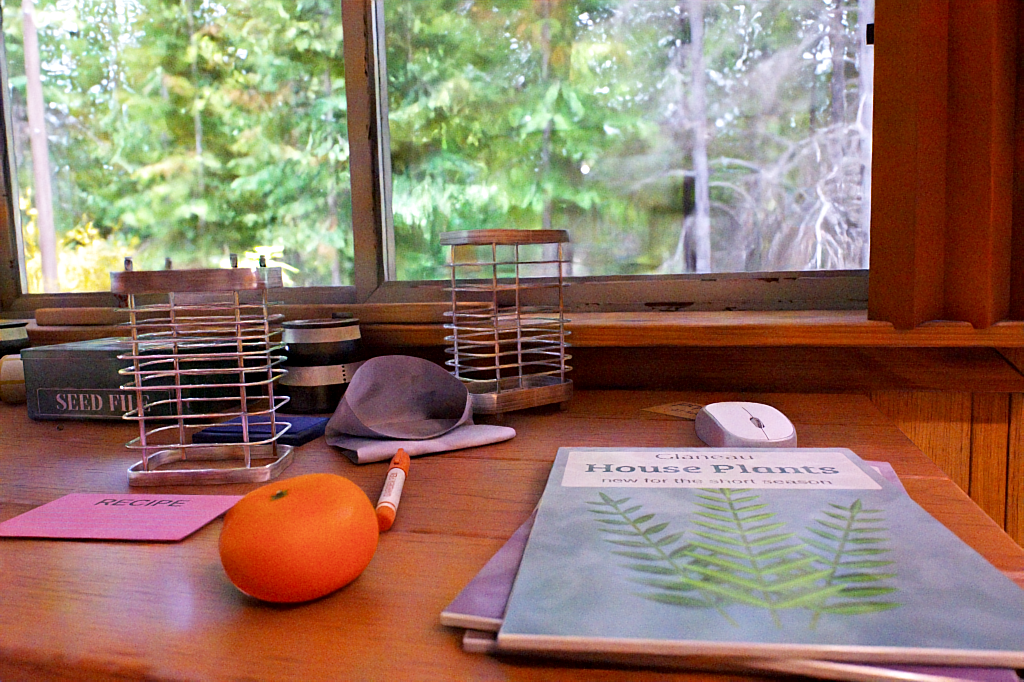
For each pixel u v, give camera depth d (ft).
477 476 1.678
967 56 2.192
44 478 1.766
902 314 2.277
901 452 1.770
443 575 1.144
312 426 2.111
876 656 0.801
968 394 2.536
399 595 1.079
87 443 2.127
